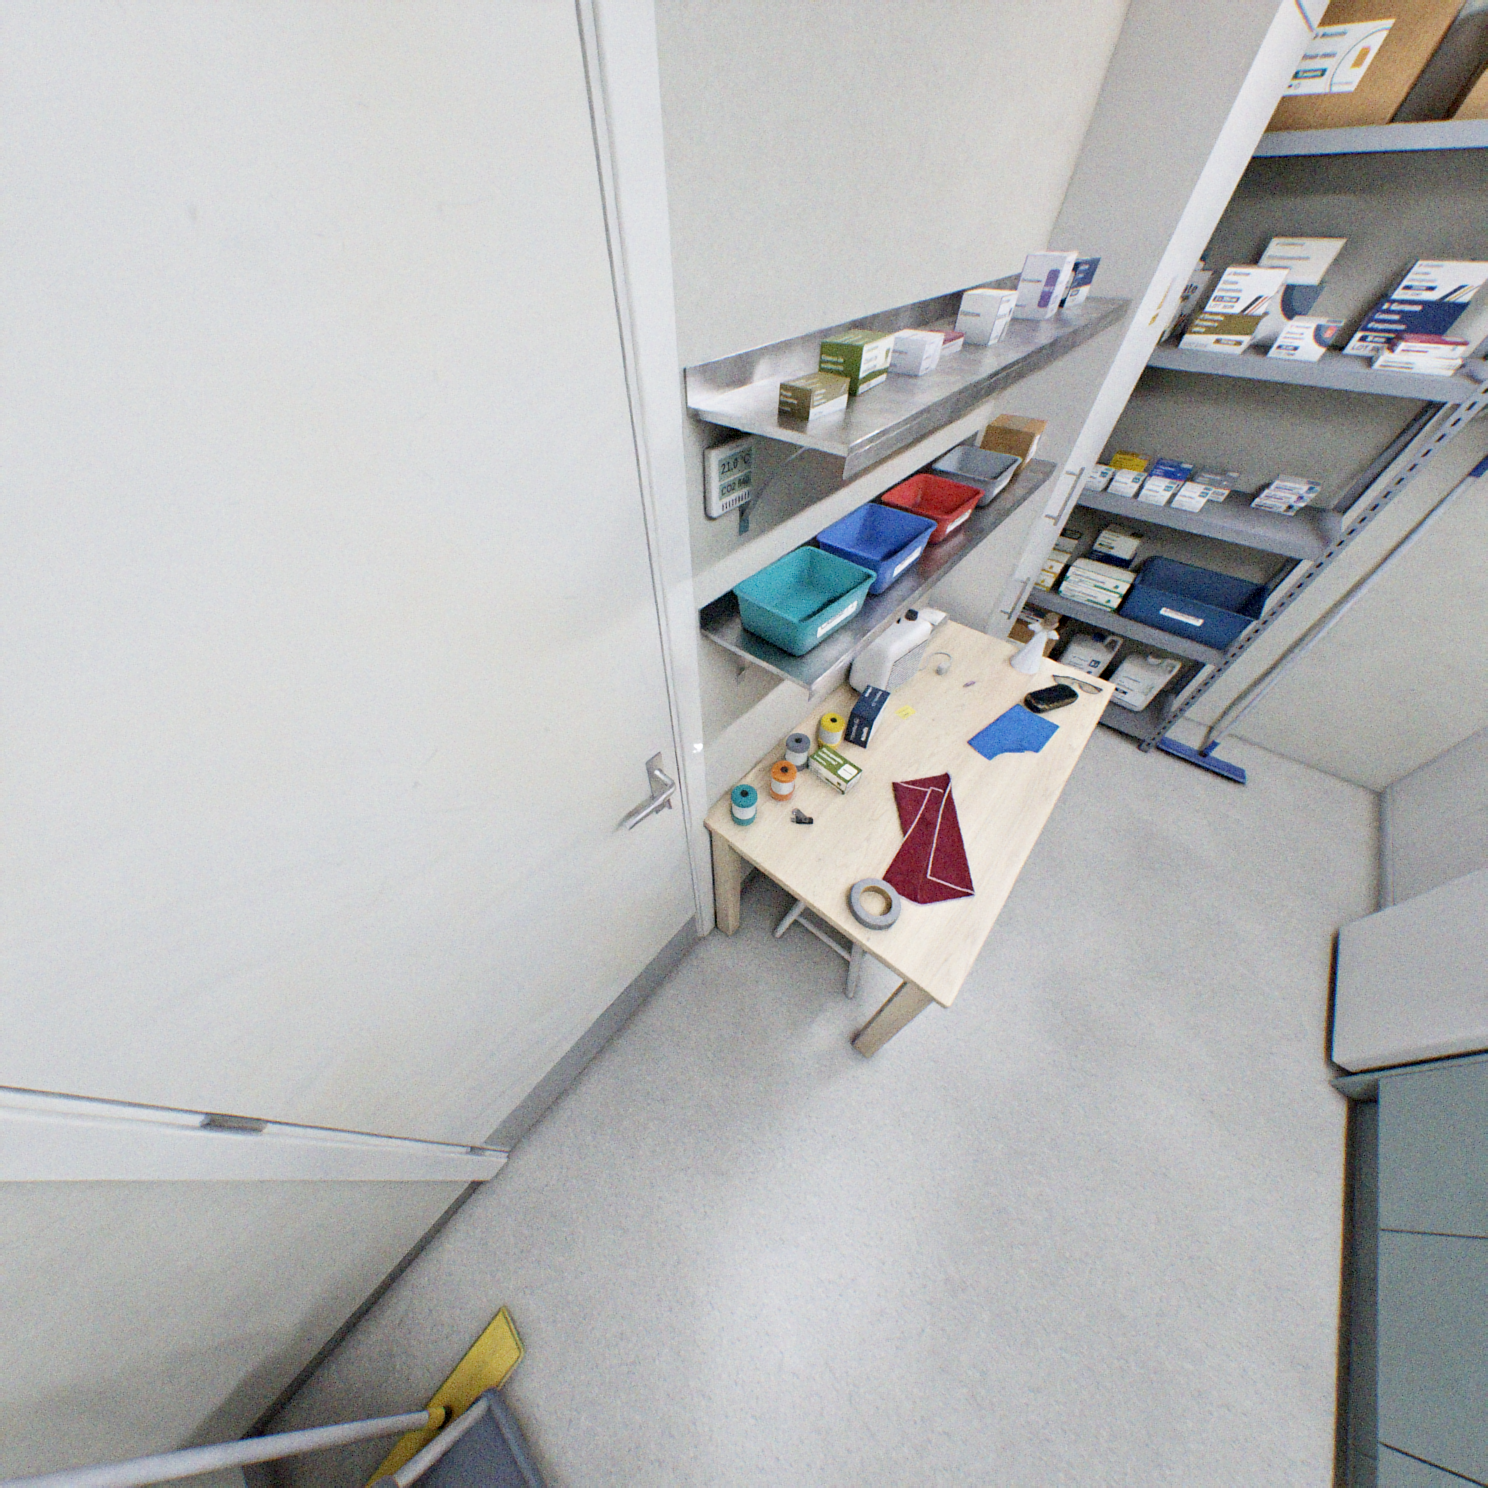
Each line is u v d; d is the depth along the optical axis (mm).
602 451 571
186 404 327
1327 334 1438
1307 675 2120
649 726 912
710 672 982
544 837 837
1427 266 1376
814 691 791
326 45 301
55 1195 513
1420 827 1868
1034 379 1352
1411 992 1393
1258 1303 1201
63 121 253
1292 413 1756
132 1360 708
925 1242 1282
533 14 360
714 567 831
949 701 1553
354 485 414
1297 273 1512
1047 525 1685
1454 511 1650
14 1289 529
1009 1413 1101
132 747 389
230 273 315
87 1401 682
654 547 702
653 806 941
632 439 593
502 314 434
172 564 357
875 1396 1120
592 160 429
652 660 825
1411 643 1875
